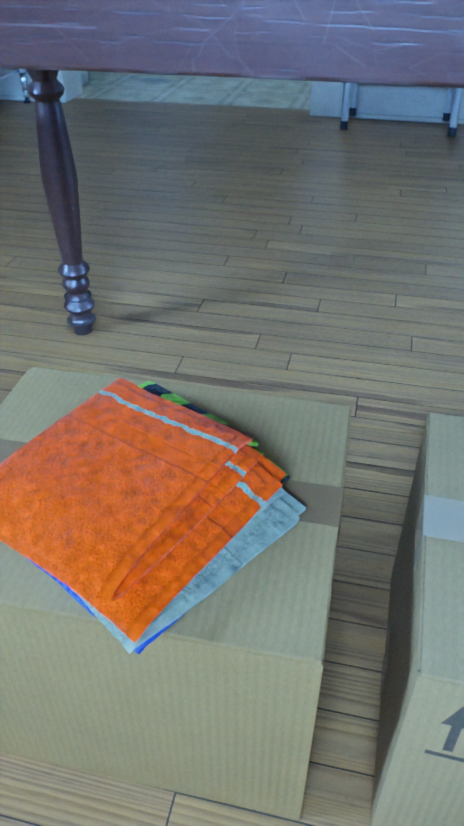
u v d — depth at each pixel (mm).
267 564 521
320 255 1598
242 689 496
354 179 2041
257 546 519
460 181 2025
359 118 2625
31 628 507
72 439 554
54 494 503
